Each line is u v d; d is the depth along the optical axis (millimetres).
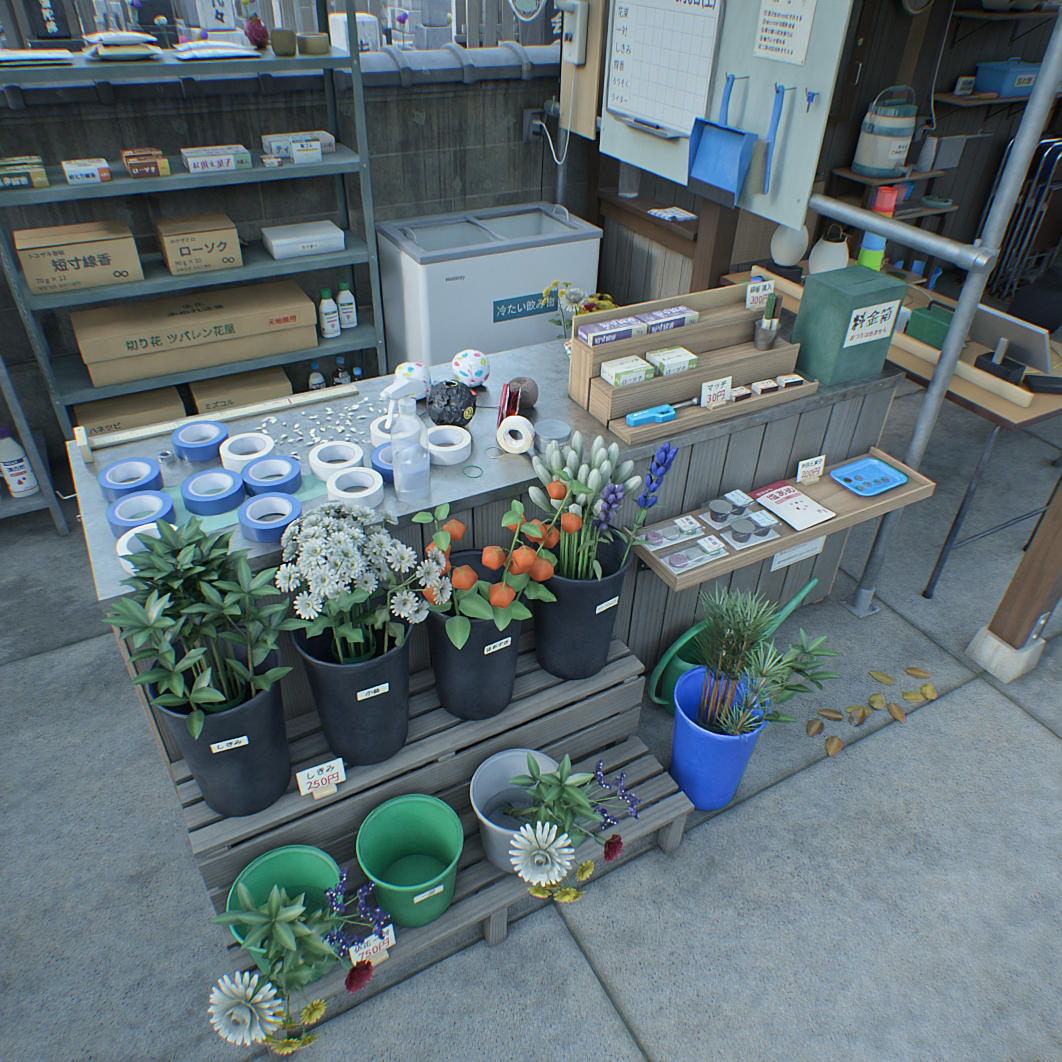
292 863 1639
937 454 3583
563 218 3439
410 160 3381
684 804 1943
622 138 3054
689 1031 1695
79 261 2661
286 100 3021
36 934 1813
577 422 1991
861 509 2132
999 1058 1671
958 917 1907
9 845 1981
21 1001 1703
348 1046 1654
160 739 1688
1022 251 4882
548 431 1863
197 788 1660
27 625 2580
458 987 1750
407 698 1700
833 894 1943
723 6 2452
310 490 1726
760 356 2097
